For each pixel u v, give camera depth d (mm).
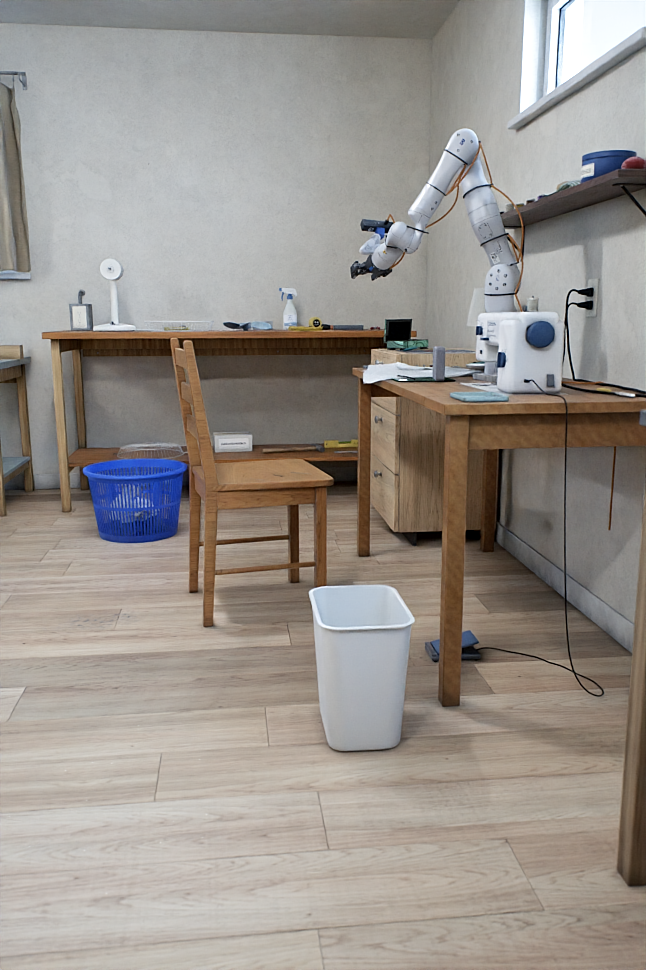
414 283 4667
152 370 4599
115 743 1863
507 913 1331
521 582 2983
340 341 4620
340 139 4469
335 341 4617
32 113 4274
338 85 4413
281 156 4452
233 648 2394
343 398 4752
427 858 1464
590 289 2540
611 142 2417
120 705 2045
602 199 2429
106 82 4284
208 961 1233
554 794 1659
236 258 4530
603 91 2461
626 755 1380
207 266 4521
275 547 3449
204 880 1409
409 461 3393
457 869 1435
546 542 2988
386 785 1691
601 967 1221
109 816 1591
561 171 2777
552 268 2871
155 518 3661
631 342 2325
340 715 1794
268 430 4740
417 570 3129
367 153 4499
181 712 2007
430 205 2517
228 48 4317
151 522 3519
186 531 3713
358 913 1330
